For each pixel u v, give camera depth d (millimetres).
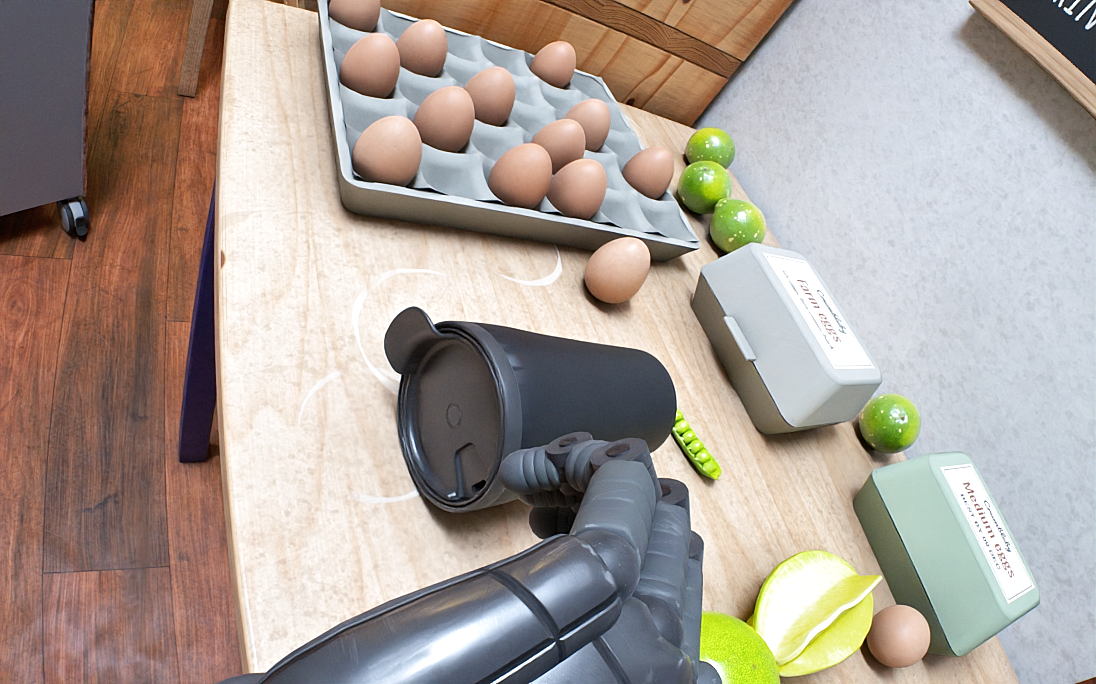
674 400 349
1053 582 465
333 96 409
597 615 104
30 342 966
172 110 1450
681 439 417
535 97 566
